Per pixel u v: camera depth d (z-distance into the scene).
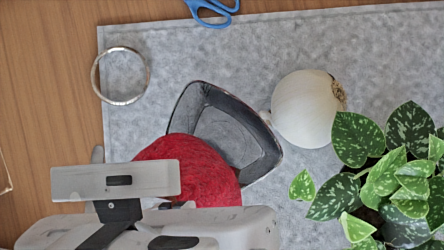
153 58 0.850
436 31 0.851
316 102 0.762
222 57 0.850
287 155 0.846
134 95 0.849
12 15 0.856
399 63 0.850
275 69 0.850
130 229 0.473
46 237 0.538
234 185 0.668
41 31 0.856
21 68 0.854
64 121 0.852
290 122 0.769
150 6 0.857
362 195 0.728
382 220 0.756
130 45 0.851
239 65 0.850
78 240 0.443
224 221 0.521
